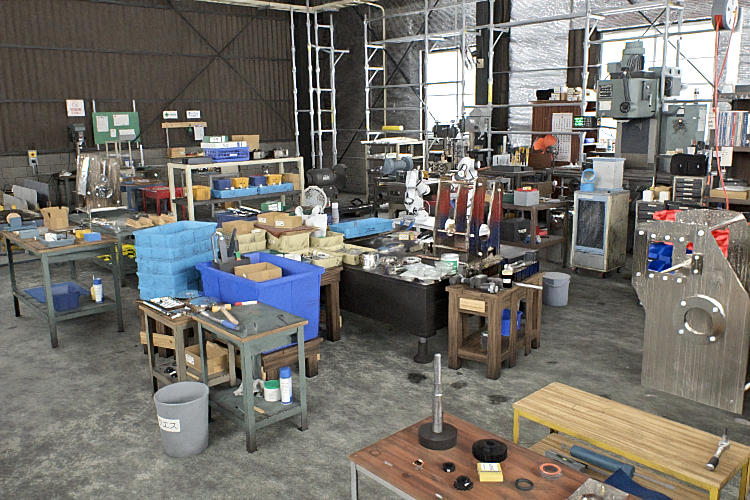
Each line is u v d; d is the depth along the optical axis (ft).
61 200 40.685
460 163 20.456
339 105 49.601
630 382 14.197
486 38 36.972
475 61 37.797
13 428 12.600
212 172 36.298
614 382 14.212
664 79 27.536
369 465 7.617
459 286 14.746
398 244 19.299
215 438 12.062
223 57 46.986
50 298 16.764
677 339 13.325
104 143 41.999
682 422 12.346
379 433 12.137
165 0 43.835
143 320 16.212
